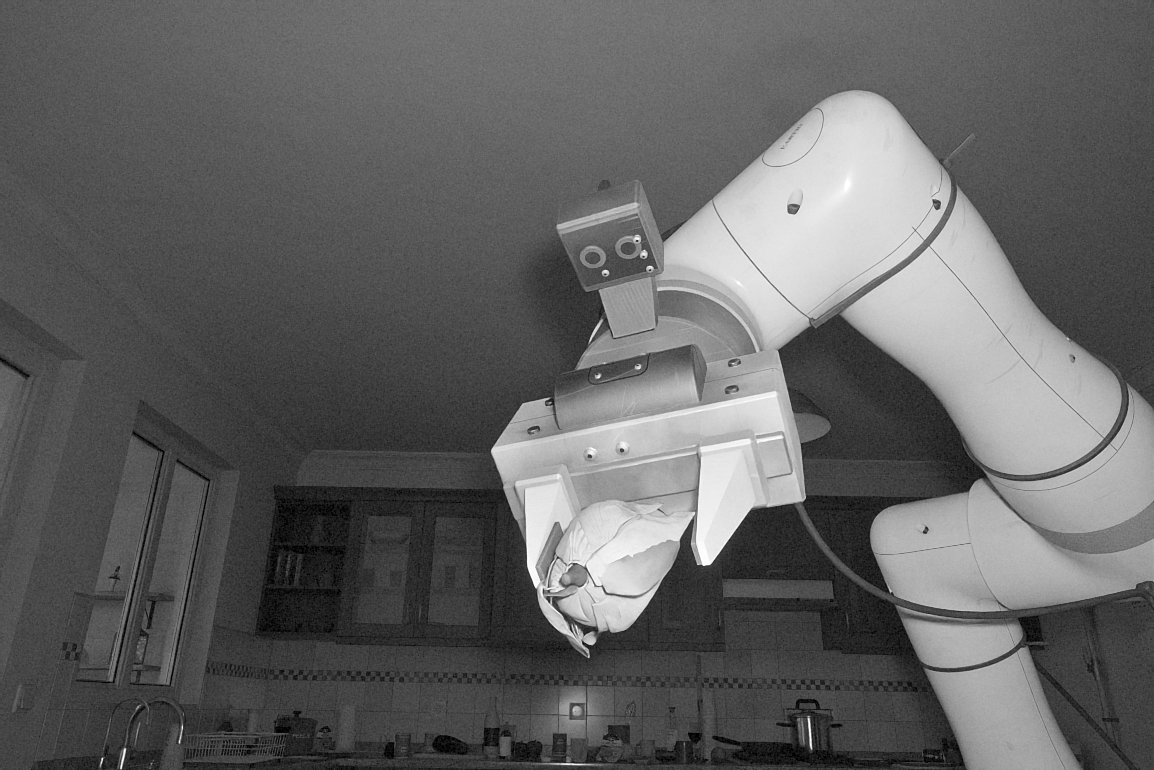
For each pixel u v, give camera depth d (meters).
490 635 4.187
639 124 2.080
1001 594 0.715
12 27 1.817
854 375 3.594
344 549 4.475
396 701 4.345
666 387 0.346
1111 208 2.385
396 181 2.325
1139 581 0.634
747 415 0.333
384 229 2.560
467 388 3.824
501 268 2.774
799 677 4.399
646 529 0.282
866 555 4.331
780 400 0.329
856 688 4.378
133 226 2.570
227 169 2.287
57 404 2.667
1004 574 0.702
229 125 2.112
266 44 1.850
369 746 4.249
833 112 0.455
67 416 2.651
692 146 2.157
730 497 0.305
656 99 1.994
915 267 0.468
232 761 3.042
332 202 2.428
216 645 3.739
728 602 4.210
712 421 0.337
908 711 4.336
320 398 3.985
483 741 4.273
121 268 2.783
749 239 0.472
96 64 1.918
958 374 0.528
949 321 0.492
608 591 0.267
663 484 0.348
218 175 2.314
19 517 2.524
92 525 2.771
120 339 2.921
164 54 1.885
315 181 2.332
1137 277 2.754
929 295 0.479
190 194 2.403
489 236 2.587
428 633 4.170
